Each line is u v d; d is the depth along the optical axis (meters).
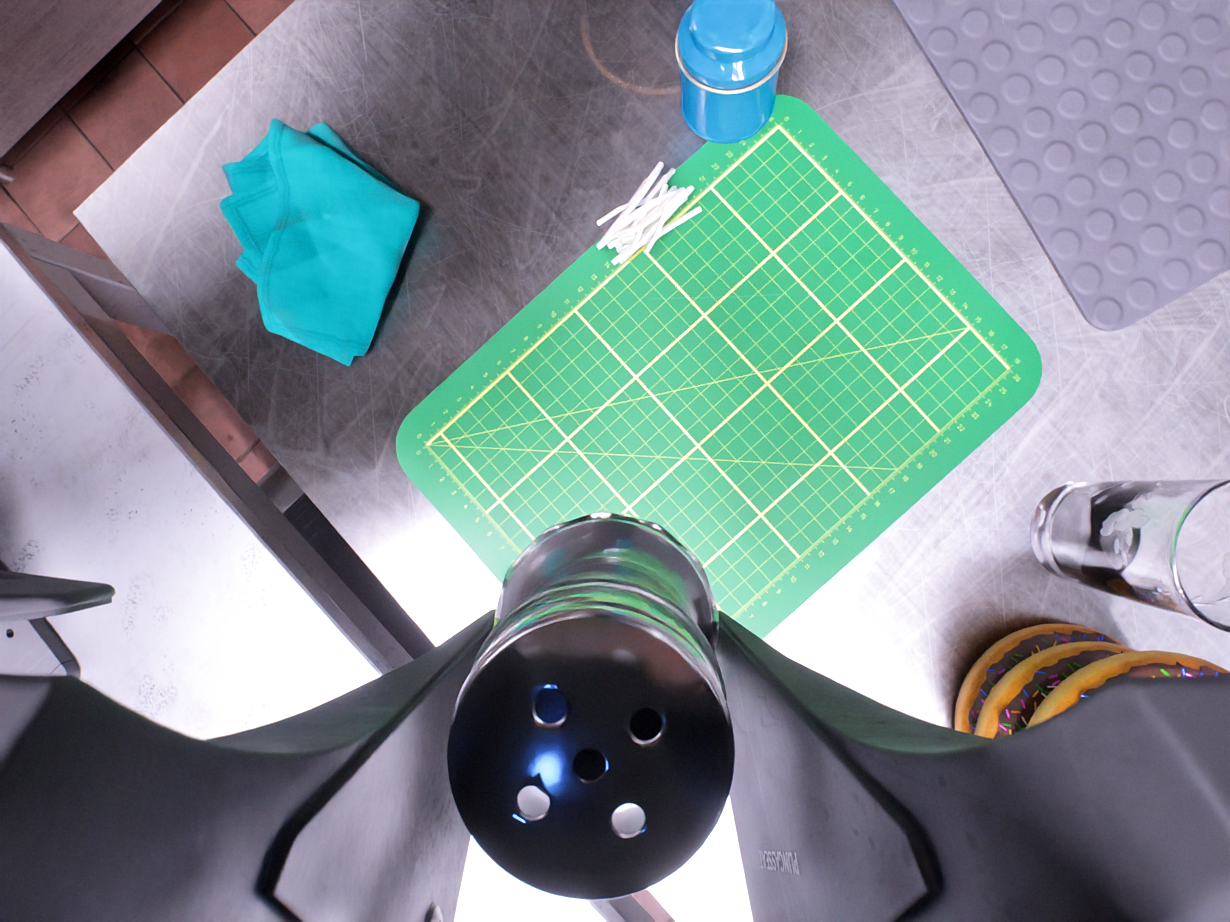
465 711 0.067
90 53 1.115
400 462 0.351
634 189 0.351
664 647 0.067
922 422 0.336
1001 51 0.339
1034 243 0.339
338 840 0.060
